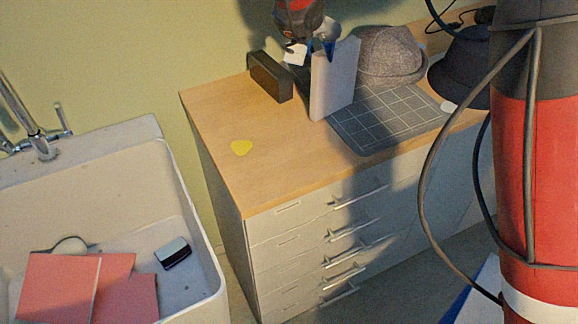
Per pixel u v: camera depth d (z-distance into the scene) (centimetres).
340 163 90.7
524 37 29.4
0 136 69.6
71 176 98.3
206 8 97.4
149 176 109.6
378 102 104.7
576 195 31.6
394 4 124.7
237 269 148.7
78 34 88.0
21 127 96.4
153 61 100.5
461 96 103.2
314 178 87.8
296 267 117.7
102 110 103.3
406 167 106.3
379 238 132.4
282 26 67.1
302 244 109.1
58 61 89.9
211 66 109.4
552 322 36.9
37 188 96.1
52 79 92.0
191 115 102.8
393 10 126.2
